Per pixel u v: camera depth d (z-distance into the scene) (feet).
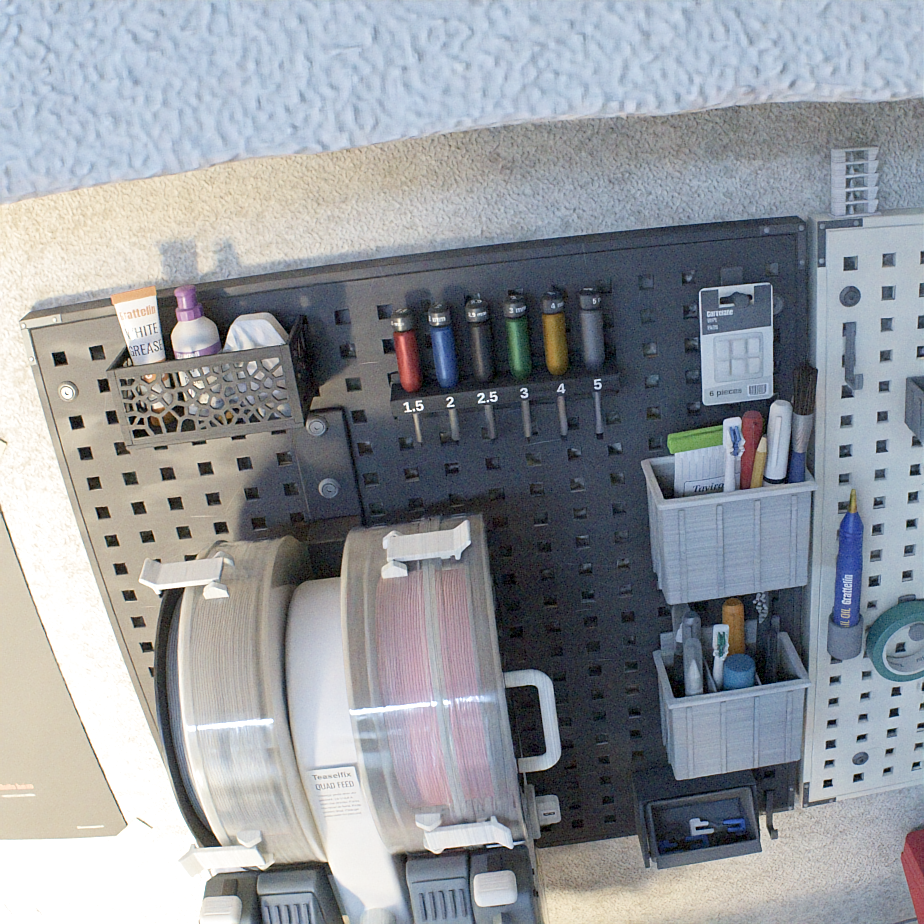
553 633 2.773
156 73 0.678
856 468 2.688
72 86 0.670
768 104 2.322
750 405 2.566
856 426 2.634
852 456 2.671
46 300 2.261
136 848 3.014
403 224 2.326
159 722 1.926
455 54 0.709
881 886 3.553
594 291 2.301
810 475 2.457
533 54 0.717
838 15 0.733
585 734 2.940
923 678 3.039
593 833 3.119
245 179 2.224
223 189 2.226
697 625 2.668
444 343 2.293
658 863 2.825
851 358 2.536
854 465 2.683
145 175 0.711
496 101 0.728
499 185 2.320
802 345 2.517
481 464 2.532
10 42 0.646
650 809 2.888
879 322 2.519
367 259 2.348
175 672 2.001
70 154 0.691
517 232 2.373
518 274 2.343
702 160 2.360
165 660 2.012
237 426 2.185
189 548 2.515
